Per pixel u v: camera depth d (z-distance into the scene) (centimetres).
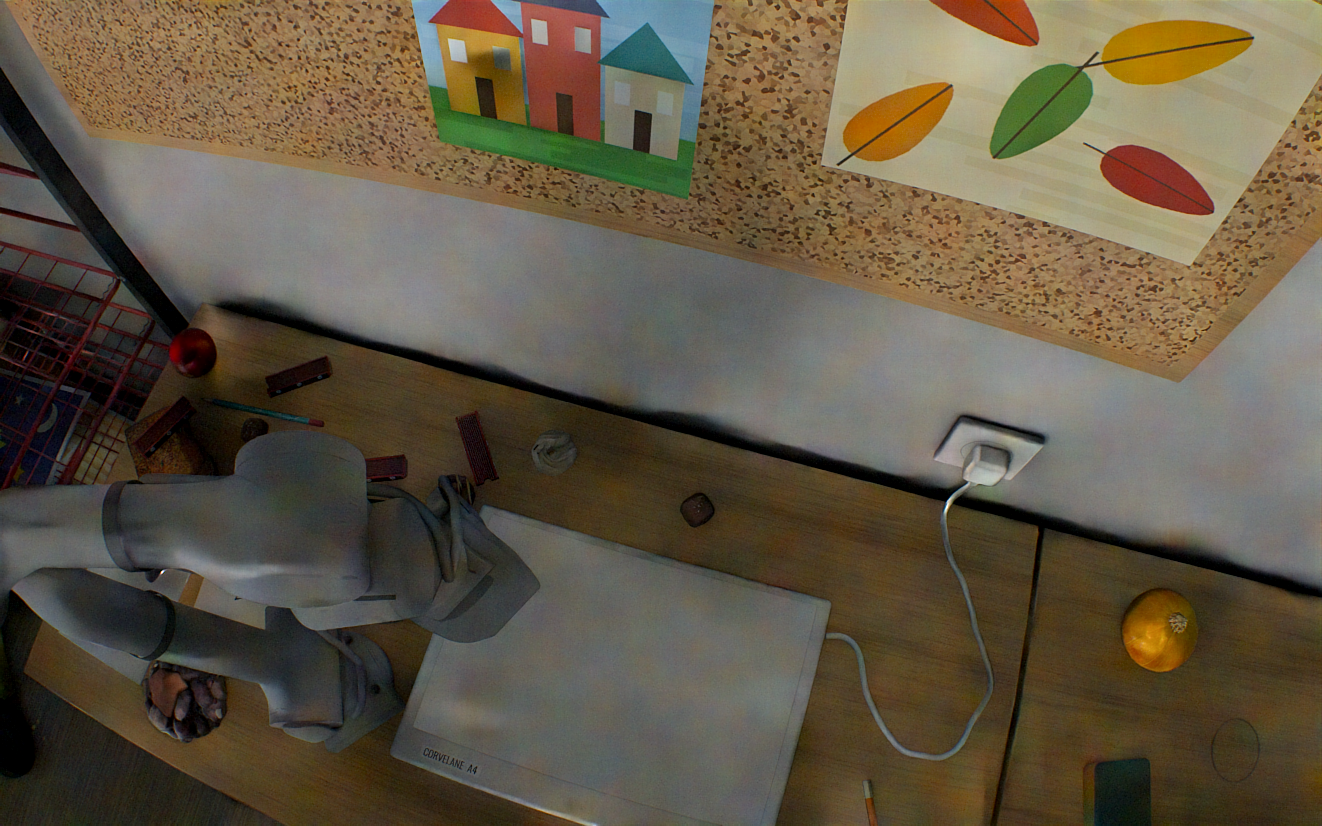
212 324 93.2
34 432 79.8
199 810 143.9
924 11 35.4
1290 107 31.1
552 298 73.4
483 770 69.0
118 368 129.7
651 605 76.4
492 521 80.1
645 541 81.4
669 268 64.4
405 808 68.8
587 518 82.5
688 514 81.2
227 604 77.1
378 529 39.8
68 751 146.8
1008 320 54.1
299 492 33.4
